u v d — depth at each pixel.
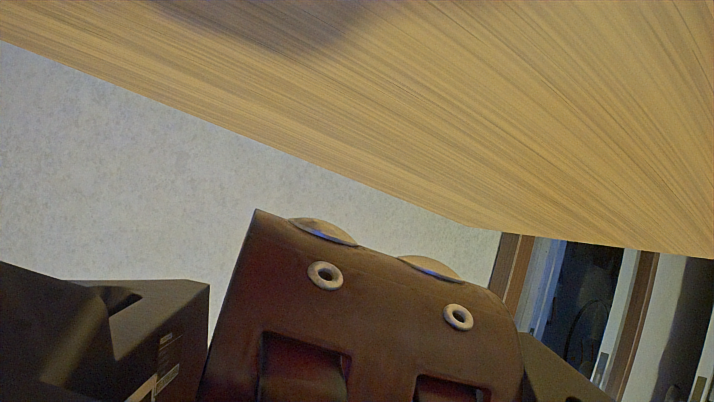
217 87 0.228
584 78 0.117
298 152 0.339
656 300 0.869
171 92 0.262
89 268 0.297
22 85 0.260
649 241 0.286
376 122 0.216
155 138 0.321
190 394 0.068
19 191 0.265
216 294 0.354
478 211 0.367
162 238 0.328
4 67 0.250
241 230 0.364
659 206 0.204
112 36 0.185
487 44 0.118
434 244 0.480
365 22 0.126
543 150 0.185
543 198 0.263
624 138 0.145
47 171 0.276
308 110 0.227
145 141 0.317
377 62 0.150
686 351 1.081
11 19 0.186
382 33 0.129
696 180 0.155
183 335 0.058
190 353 0.065
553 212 0.291
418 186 0.338
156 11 0.149
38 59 0.265
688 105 0.108
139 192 0.316
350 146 0.277
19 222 0.265
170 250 0.332
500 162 0.220
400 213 0.452
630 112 0.126
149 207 0.321
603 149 0.161
